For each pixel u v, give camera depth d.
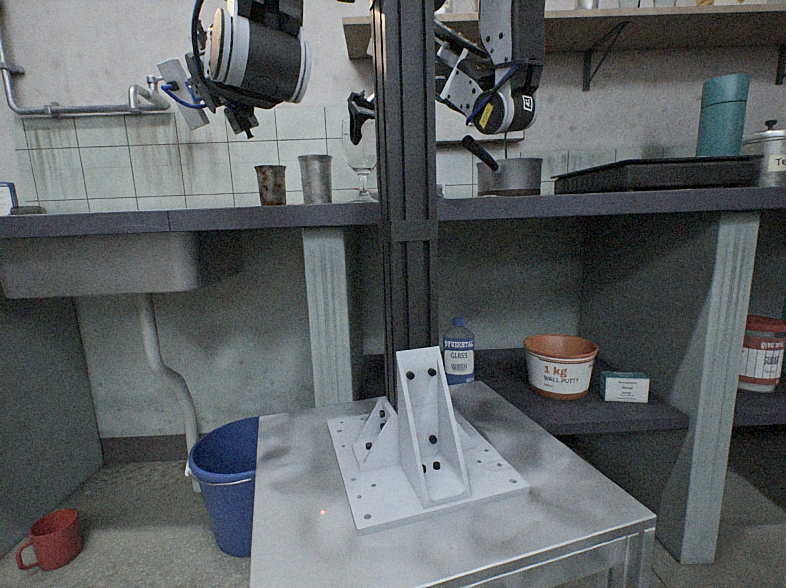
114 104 1.194
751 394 0.967
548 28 1.032
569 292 1.333
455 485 0.487
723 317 0.815
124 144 1.204
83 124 1.191
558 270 1.318
